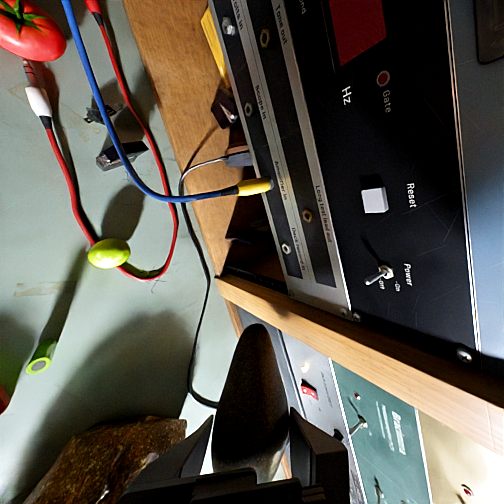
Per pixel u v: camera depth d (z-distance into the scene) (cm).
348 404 22.2
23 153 22.2
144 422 26.6
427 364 13.3
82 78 25.7
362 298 16.4
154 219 30.4
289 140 16.7
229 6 16.7
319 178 15.7
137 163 29.2
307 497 9.8
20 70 22.3
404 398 14.6
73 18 16.3
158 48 30.0
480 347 11.6
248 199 39.6
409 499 20.0
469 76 8.7
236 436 14.5
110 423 26.2
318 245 18.0
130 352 27.8
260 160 19.9
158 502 9.2
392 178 12.1
